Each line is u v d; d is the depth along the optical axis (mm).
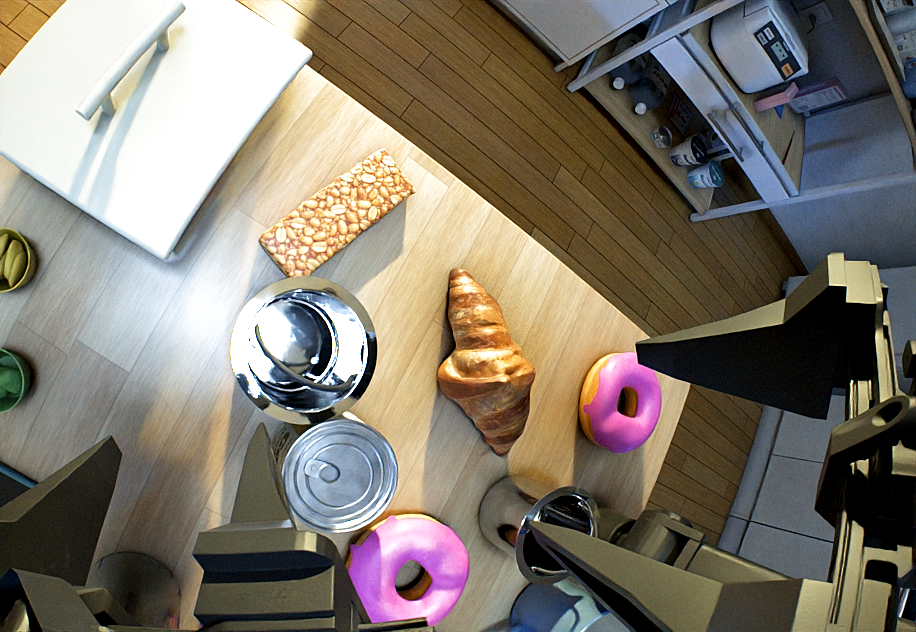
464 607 374
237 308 302
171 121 217
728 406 1785
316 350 327
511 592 399
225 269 299
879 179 1055
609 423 419
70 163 189
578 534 111
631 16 1067
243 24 236
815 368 143
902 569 70
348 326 298
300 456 267
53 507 109
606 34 1157
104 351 255
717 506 1742
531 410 419
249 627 70
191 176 223
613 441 422
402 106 1129
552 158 1361
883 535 98
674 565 309
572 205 1388
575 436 444
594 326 462
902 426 81
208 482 283
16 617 56
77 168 191
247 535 82
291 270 309
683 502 1617
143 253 271
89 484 128
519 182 1295
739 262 1874
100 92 175
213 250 295
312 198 319
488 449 395
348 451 283
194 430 282
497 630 389
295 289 257
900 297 1503
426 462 366
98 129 196
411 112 1141
